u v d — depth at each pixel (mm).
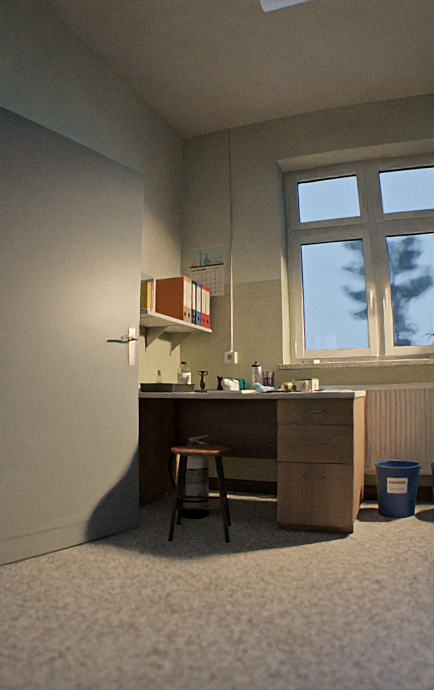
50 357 1958
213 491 3249
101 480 2140
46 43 2159
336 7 2192
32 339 1885
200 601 1444
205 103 3226
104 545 2007
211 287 3491
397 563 1700
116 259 2337
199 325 3228
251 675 992
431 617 1212
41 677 934
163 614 1340
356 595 1438
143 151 3144
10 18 1896
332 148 3210
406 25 2271
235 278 3425
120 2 2169
